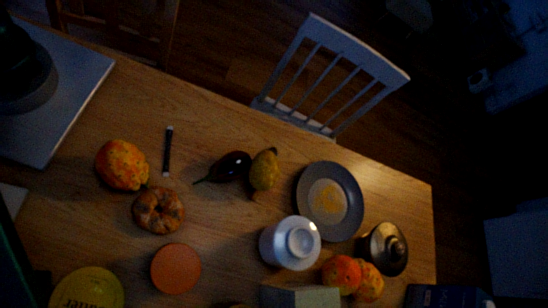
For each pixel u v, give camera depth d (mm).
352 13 2496
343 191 687
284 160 654
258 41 1818
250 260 531
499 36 2717
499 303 1832
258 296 510
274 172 544
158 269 367
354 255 635
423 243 746
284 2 2113
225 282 496
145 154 523
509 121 3257
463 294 528
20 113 432
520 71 2773
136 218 457
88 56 528
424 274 705
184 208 517
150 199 471
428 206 814
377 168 777
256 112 673
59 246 405
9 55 362
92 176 467
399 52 2593
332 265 511
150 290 439
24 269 196
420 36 2975
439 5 3740
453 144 2394
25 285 191
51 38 507
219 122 620
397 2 2378
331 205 656
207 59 1587
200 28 1654
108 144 426
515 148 3031
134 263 444
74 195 442
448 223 1952
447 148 2322
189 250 395
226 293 488
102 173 418
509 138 3054
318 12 2256
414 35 2911
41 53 447
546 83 2468
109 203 463
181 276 376
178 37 1560
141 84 573
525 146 3207
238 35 1763
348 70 2109
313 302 400
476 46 2973
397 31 2759
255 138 644
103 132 503
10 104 402
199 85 1498
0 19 332
